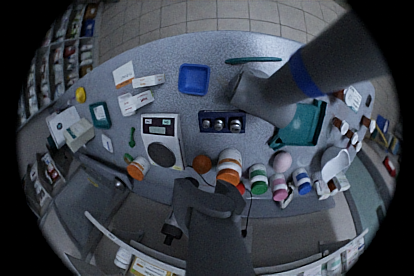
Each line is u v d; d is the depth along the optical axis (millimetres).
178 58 281
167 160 398
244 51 245
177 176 516
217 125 310
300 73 71
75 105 465
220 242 85
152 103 363
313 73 60
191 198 145
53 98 610
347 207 287
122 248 169
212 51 259
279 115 175
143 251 182
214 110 335
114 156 576
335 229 230
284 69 93
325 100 243
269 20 685
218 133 373
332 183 383
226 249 76
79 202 868
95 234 243
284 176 409
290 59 78
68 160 661
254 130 345
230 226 111
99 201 1281
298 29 638
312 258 112
